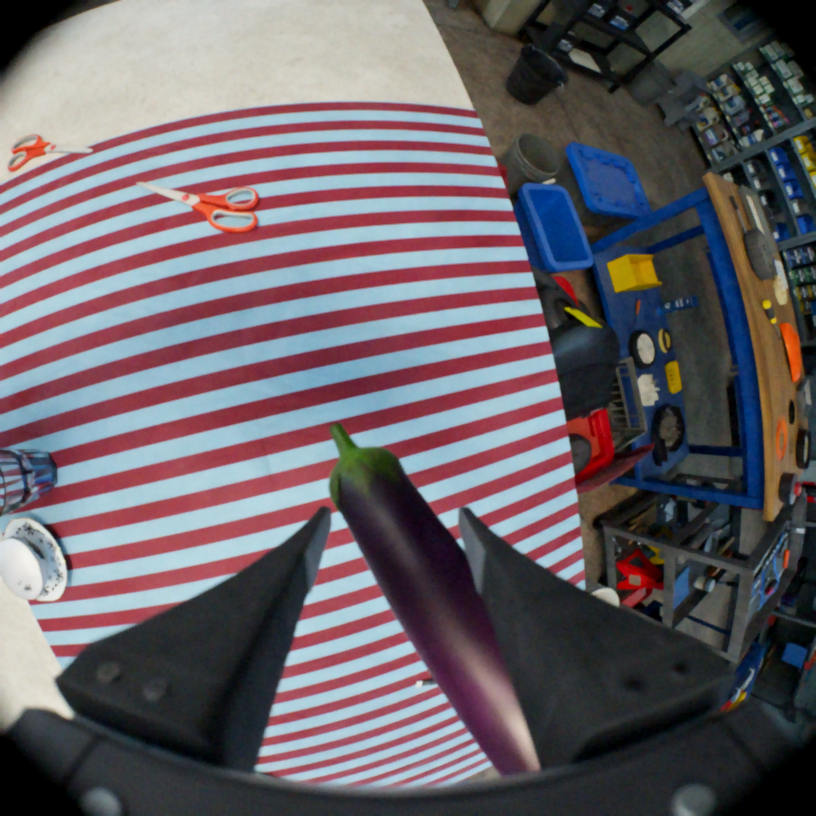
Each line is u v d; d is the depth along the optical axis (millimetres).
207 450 410
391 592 119
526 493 549
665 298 1840
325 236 464
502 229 553
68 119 321
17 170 294
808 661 1590
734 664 2419
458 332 520
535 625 65
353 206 477
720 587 2099
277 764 400
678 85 1787
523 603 73
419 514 129
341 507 134
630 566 1426
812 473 1421
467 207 534
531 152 1388
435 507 500
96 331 363
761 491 870
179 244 401
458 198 530
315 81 461
